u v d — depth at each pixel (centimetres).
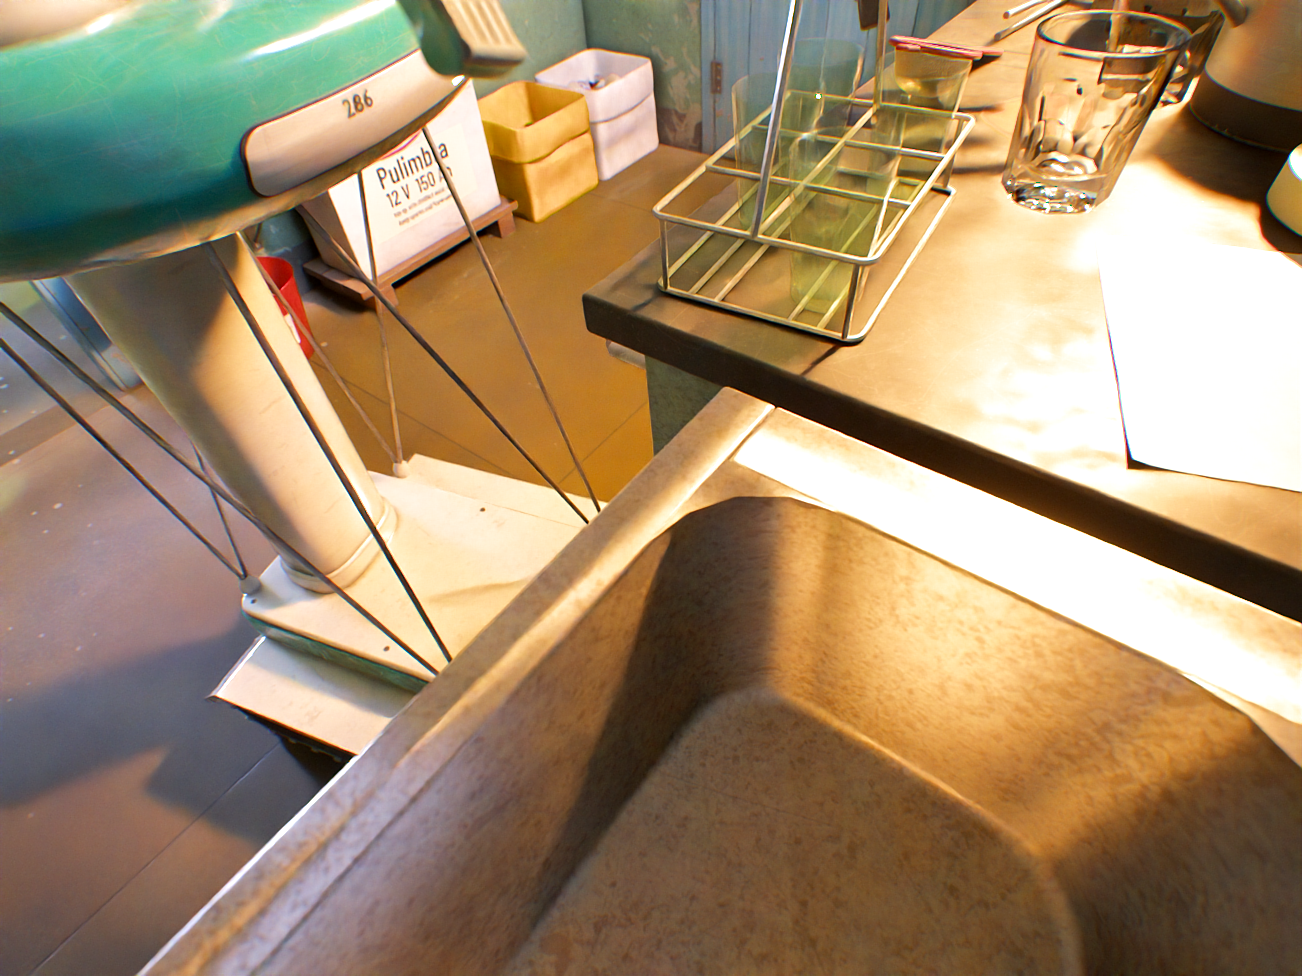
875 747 35.5
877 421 36.0
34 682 120.0
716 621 34.1
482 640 25.8
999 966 29.4
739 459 31.0
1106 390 35.4
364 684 98.3
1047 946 29.7
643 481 30.5
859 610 31.0
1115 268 42.4
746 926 30.9
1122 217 46.3
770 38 203.4
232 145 37.6
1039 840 31.5
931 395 36.0
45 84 32.8
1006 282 42.2
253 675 100.4
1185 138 53.2
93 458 157.6
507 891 28.4
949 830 33.0
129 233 37.7
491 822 25.8
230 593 129.9
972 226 46.8
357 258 179.4
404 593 100.4
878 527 28.0
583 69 240.0
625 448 148.5
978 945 29.9
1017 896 31.0
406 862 22.7
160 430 162.5
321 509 93.3
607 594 27.0
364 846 21.3
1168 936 25.1
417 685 93.9
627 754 33.0
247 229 178.4
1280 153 50.7
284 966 19.9
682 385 45.5
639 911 31.6
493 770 24.8
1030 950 29.7
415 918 24.1
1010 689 28.1
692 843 33.3
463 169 193.8
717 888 32.0
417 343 178.8
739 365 39.6
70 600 131.3
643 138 241.6
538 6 220.6
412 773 22.6
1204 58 63.4
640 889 32.2
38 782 108.2
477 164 196.9
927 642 29.5
